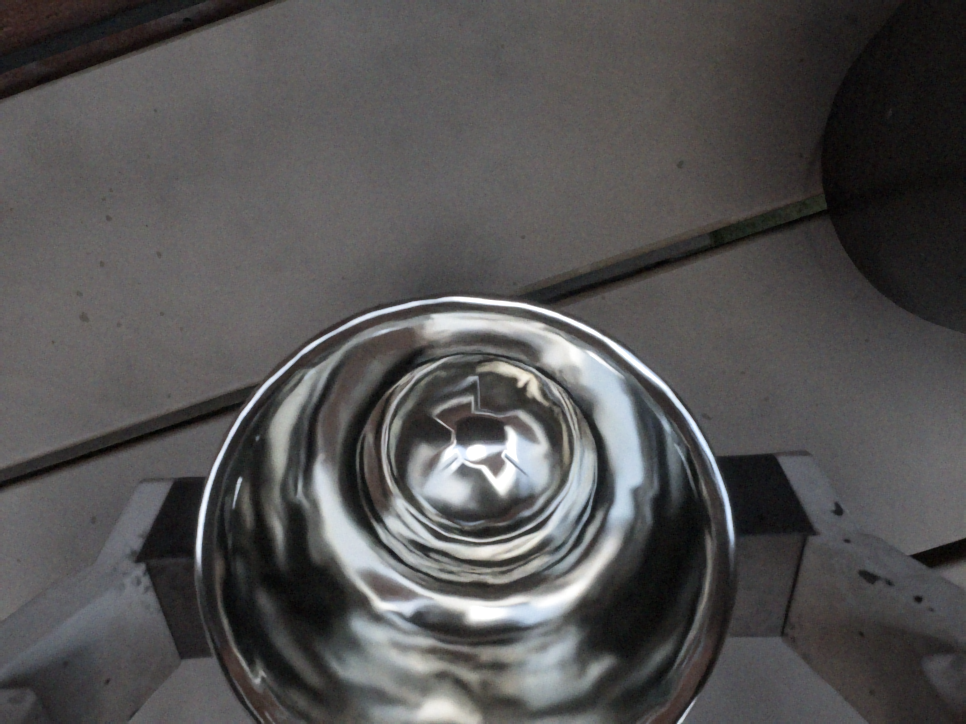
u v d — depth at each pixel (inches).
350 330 3.36
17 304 7.61
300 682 3.74
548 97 7.33
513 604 4.97
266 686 3.55
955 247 4.92
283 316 7.53
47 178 7.54
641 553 4.17
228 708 7.77
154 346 7.59
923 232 5.30
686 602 3.62
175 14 8.52
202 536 3.42
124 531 3.72
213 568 3.46
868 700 3.45
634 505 4.32
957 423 7.37
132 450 7.65
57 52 8.51
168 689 7.78
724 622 3.36
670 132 7.31
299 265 7.50
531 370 6.30
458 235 7.43
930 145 4.77
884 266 6.48
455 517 6.43
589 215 7.38
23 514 7.73
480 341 4.15
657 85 7.29
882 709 3.39
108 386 7.63
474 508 6.48
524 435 6.52
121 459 7.66
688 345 7.41
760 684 7.57
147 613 3.62
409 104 7.38
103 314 7.59
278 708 3.54
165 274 7.55
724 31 7.24
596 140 7.34
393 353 4.06
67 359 7.63
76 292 7.59
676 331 7.41
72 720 3.37
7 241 7.58
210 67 7.42
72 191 7.53
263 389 3.37
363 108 7.40
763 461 3.95
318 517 4.48
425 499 6.43
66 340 7.62
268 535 3.92
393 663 4.28
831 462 7.43
